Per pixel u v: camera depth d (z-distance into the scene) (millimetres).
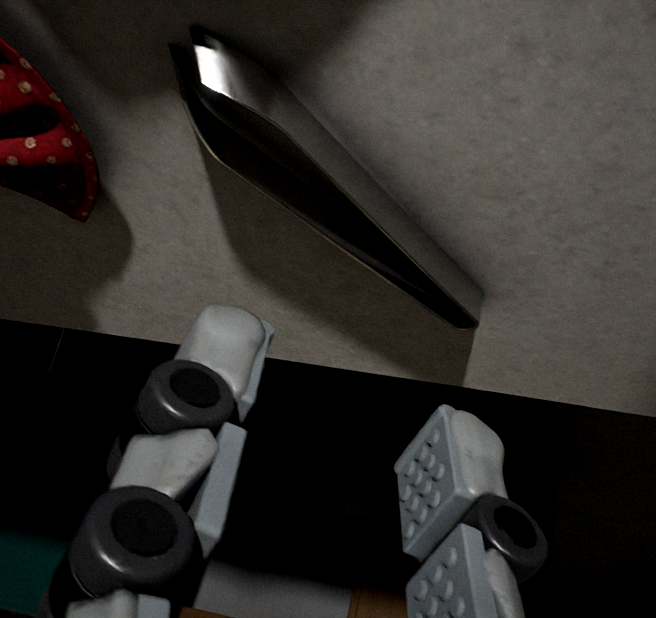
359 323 277
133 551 87
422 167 204
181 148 221
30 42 202
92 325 331
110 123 220
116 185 243
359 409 2403
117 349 2462
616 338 247
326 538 2079
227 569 2071
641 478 2318
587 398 282
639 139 180
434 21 167
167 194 241
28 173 234
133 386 2612
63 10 190
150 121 215
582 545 2896
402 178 209
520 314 249
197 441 105
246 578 2051
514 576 117
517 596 114
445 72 177
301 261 253
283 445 2810
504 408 1955
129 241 269
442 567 119
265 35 181
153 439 108
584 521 2701
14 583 1355
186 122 212
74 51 200
